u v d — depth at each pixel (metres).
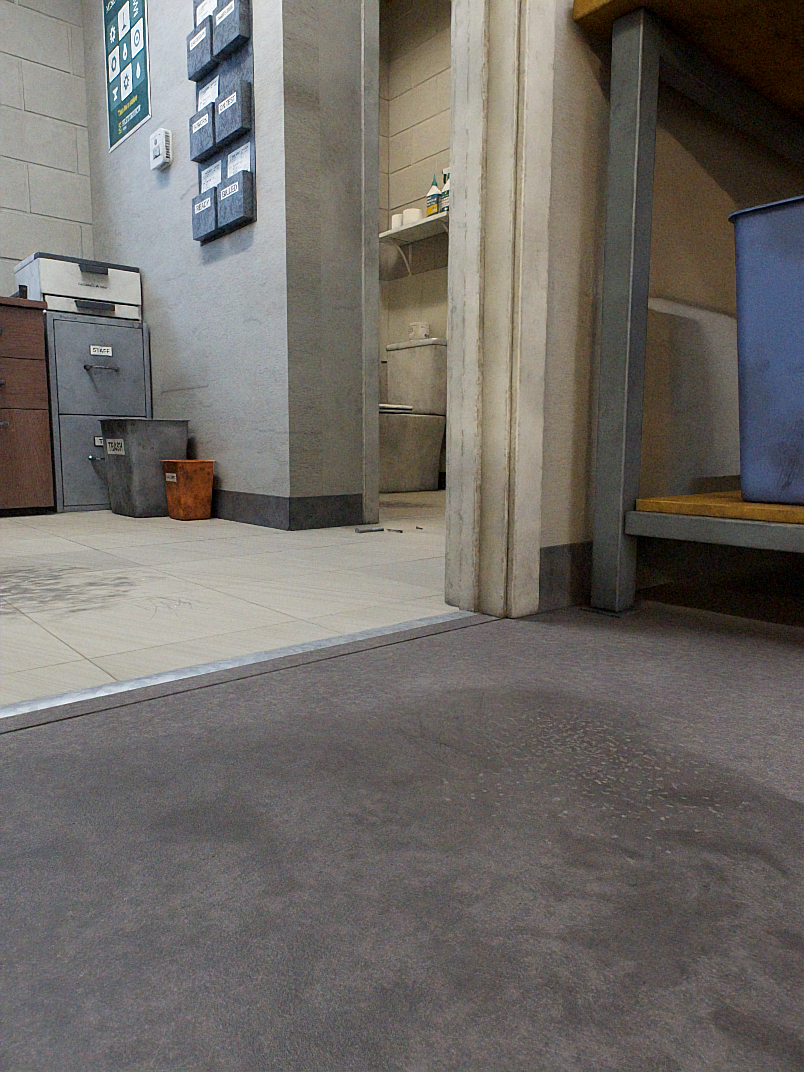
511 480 1.057
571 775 0.572
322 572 1.464
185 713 0.699
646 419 1.286
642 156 1.029
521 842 0.475
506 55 0.996
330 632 1.000
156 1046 0.314
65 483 2.677
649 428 1.295
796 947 0.377
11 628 1.015
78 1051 0.311
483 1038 0.319
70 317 2.632
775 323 0.976
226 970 0.359
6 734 0.647
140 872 0.441
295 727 0.666
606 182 1.143
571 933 0.387
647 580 1.332
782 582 1.378
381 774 0.572
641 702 0.734
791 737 0.648
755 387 1.008
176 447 2.533
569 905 0.411
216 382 2.445
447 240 3.942
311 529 2.191
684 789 0.549
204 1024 0.326
